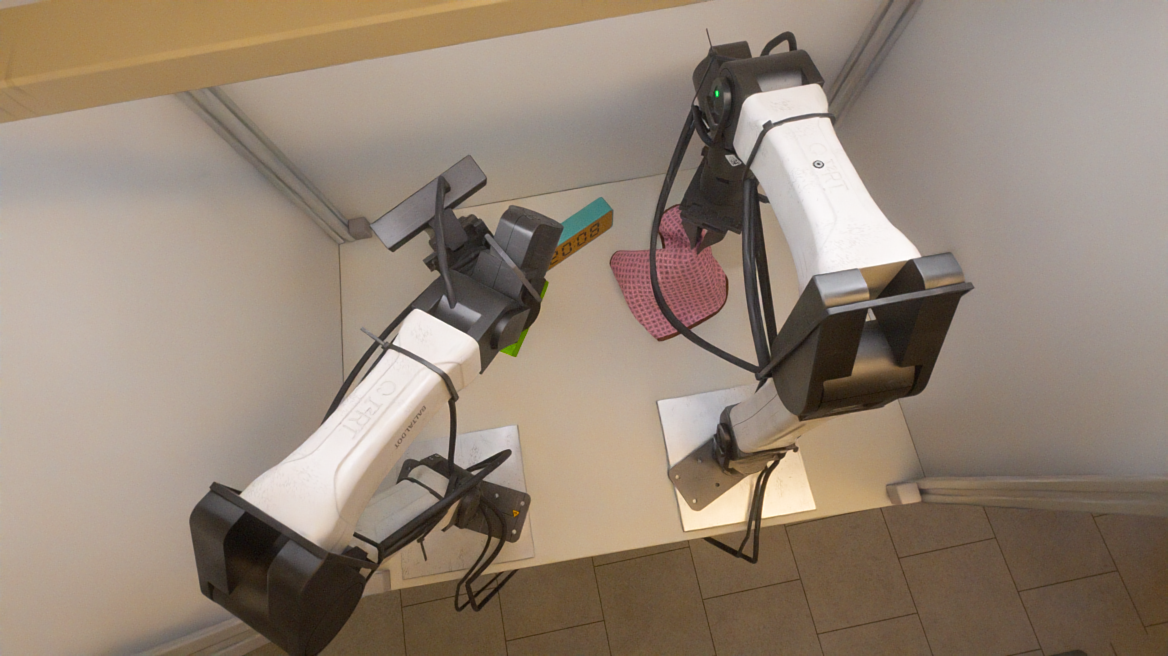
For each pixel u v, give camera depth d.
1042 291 0.492
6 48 0.170
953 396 0.636
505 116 0.684
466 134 0.705
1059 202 0.461
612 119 0.724
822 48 0.660
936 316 0.320
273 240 0.674
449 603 1.533
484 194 0.850
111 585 0.381
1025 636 1.434
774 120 0.386
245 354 0.578
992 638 1.437
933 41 0.573
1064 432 0.495
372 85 0.600
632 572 1.531
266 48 0.169
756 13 0.591
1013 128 0.494
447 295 0.413
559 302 0.820
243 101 0.592
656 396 0.770
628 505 0.728
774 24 0.610
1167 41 0.364
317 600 0.317
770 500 0.711
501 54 0.588
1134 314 0.415
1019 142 0.490
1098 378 0.453
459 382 0.417
